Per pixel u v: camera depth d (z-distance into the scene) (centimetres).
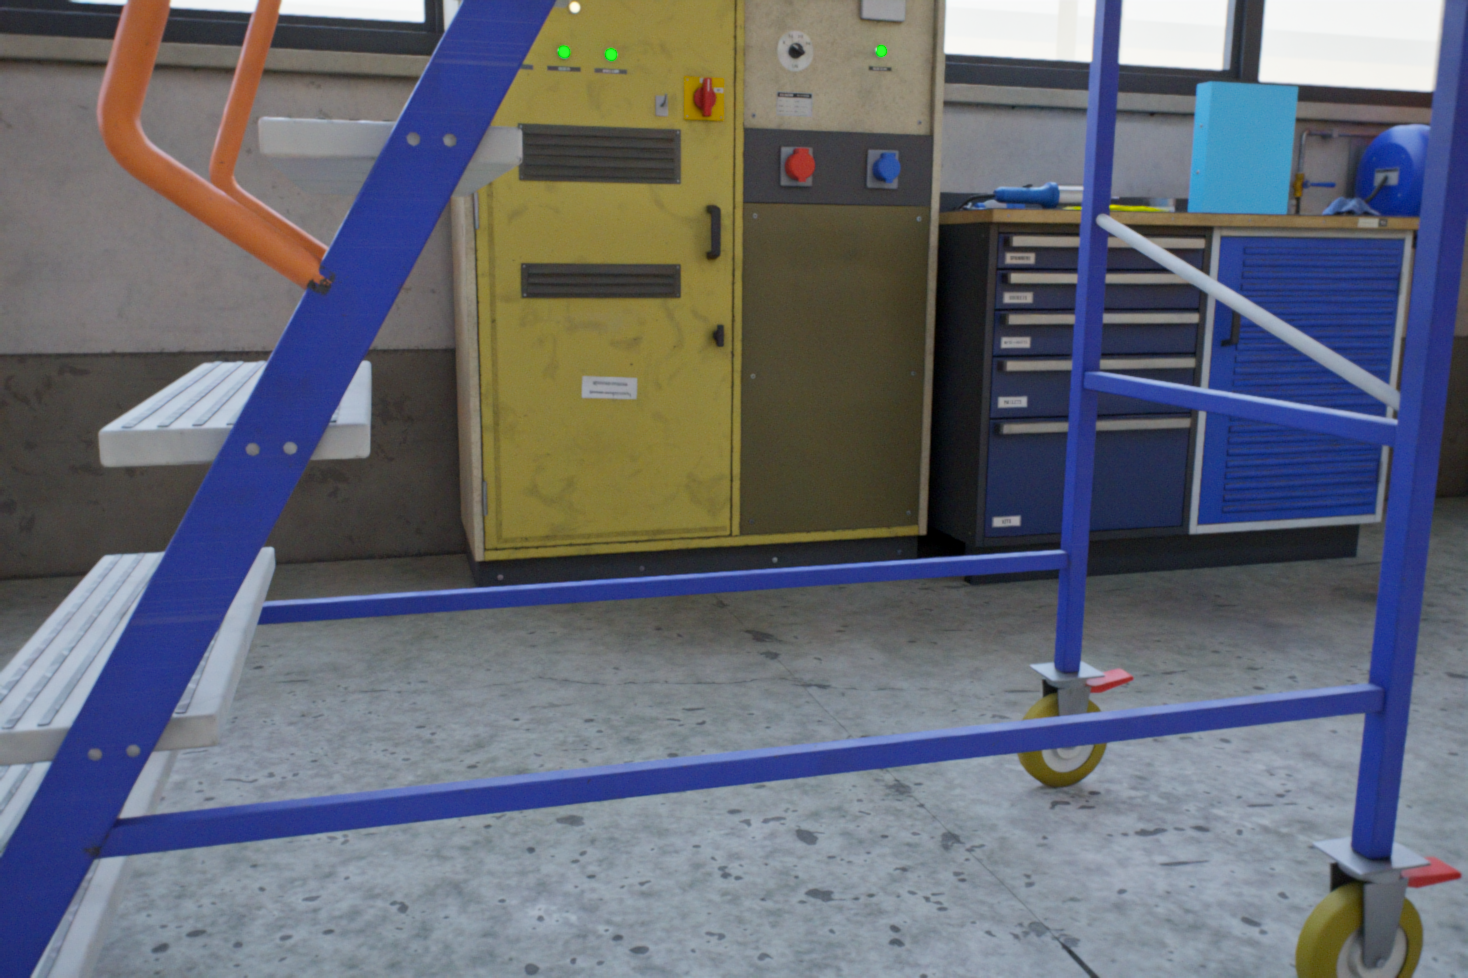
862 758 108.7
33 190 287.6
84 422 299.7
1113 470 303.8
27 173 286.6
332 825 96.4
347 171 103.3
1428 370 117.7
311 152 89.2
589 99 271.8
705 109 275.4
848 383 301.7
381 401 318.4
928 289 302.8
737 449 296.4
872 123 293.2
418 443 323.0
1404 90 386.9
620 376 285.1
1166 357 302.1
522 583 290.6
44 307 292.7
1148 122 365.5
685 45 275.4
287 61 294.5
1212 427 309.6
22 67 282.5
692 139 279.7
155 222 296.0
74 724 89.5
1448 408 416.8
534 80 267.8
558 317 278.6
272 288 306.1
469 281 271.7
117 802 91.3
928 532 355.4
